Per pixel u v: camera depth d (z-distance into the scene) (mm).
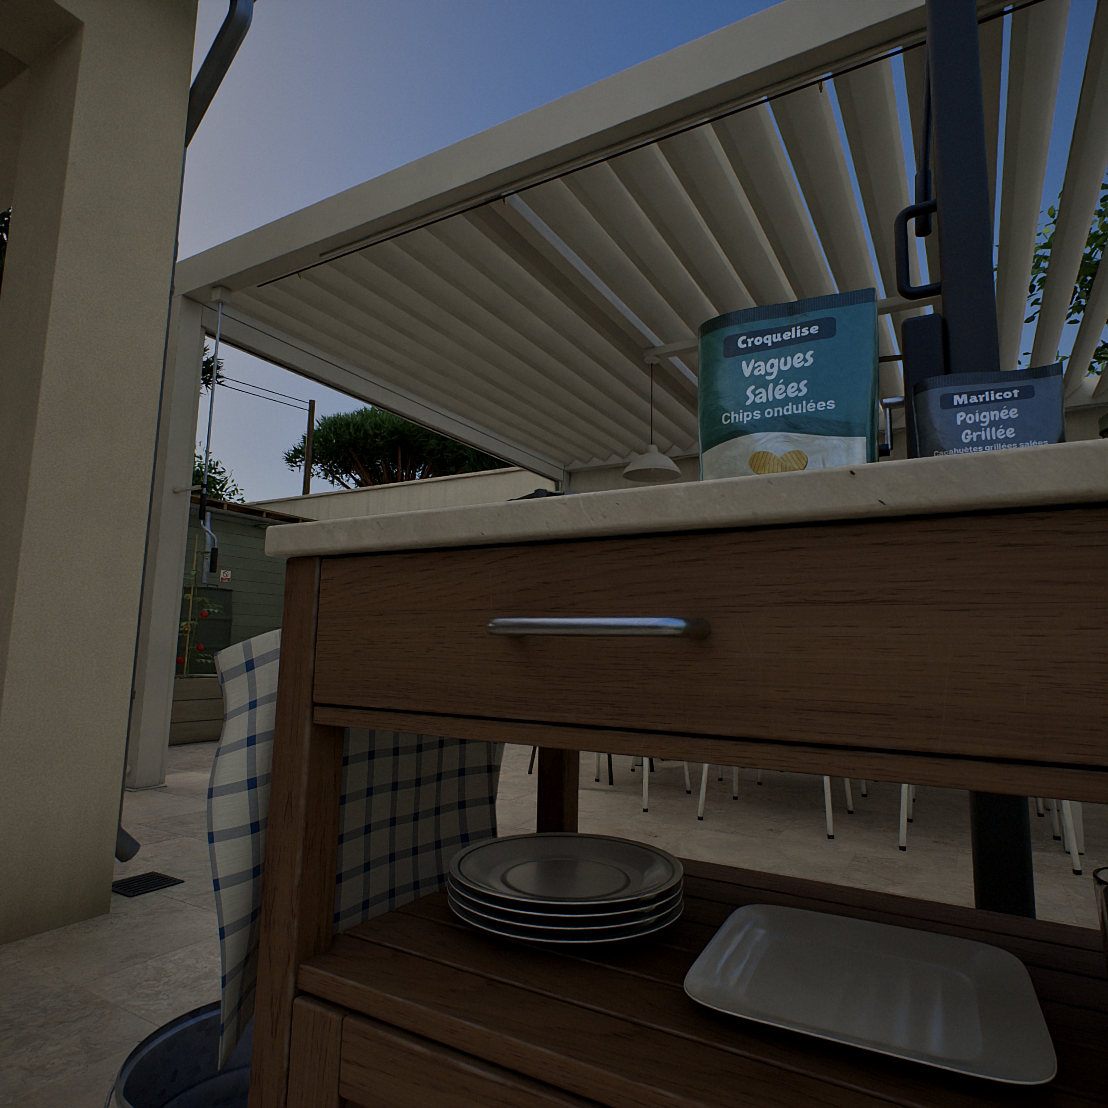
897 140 2697
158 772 3482
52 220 1863
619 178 2785
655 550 414
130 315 1982
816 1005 465
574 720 427
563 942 521
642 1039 430
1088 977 531
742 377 766
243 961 567
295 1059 505
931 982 501
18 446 1800
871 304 722
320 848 545
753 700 375
